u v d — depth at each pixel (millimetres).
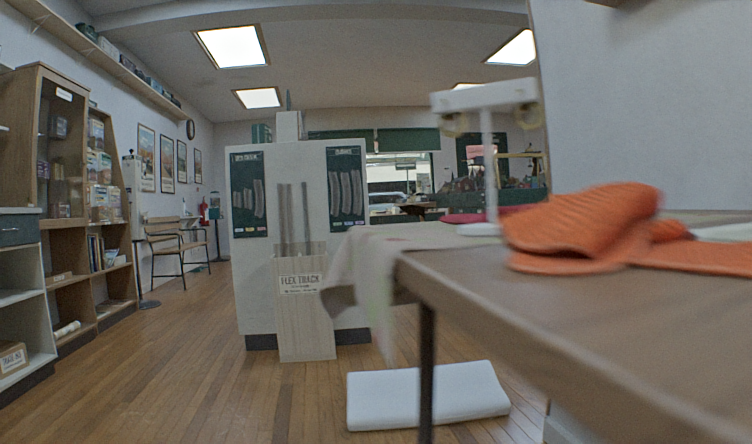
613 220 203
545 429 1246
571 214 223
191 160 6553
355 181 2461
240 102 6793
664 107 732
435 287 226
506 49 5034
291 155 2421
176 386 1806
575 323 117
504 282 189
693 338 87
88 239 2598
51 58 2365
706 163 635
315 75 5826
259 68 5253
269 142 2550
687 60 643
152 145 4745
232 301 3821
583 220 205
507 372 1890
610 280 169
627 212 209
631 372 77
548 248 208
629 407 73
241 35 4091
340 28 4227
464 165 8996
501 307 147
